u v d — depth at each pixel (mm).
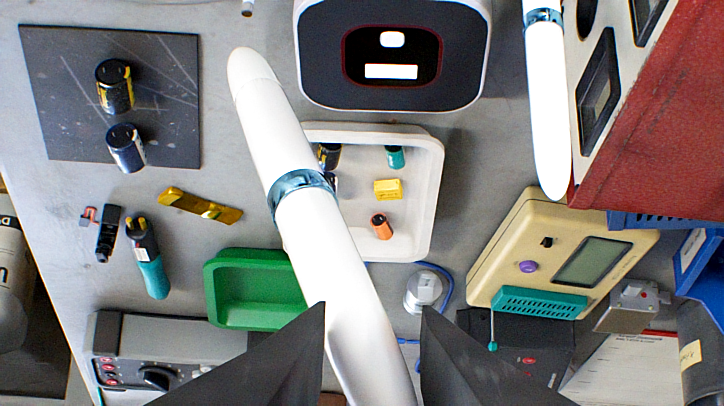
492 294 871
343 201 804
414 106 634
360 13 558
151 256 855
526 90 677
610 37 487
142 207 822
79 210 827
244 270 909
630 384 1124
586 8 555
